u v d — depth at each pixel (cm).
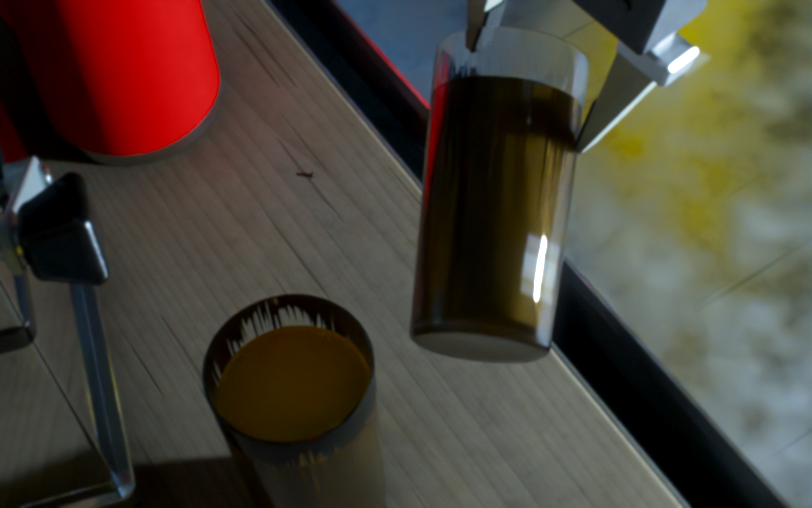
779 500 67.3
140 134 78.8
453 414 71.0
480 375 72.2
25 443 62.0
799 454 68.3
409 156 188.8
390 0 86.3
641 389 75.7
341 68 198.0
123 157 80.2
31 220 47.3
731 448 69.0
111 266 77.2
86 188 48.2
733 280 73.9
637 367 74.6
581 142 61.4
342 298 75.2
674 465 134.8
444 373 72.4
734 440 68.9
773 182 77.2
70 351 64.4
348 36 88.0
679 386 70.8
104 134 78.6
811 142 78.5
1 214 57.0
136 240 78.0
